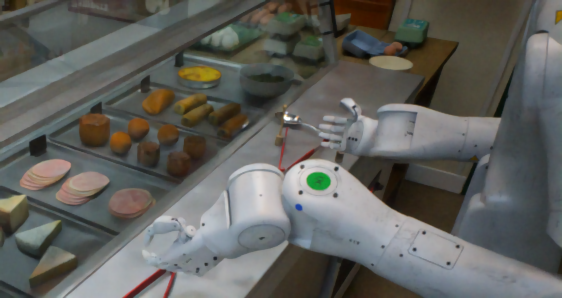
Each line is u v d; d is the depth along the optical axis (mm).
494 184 856
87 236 1404
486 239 884
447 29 2719
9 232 1410
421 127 1067
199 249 856
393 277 713
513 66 2644
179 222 862
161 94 1943
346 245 732
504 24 2585
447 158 1079
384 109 1100
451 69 2792
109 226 1436
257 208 745
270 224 738
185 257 878
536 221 835
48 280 1277
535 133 817
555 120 600
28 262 1328
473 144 1038
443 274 671
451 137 1051
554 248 842
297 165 754
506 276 640
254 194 756
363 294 2446
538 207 828
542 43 602
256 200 751
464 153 1053
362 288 2476
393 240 696
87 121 1741
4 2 3889
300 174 745
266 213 735
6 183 1606
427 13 2733
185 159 1587
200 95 1967
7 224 1392
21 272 1301
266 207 744
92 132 1736
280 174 779
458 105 2853
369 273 2553
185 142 1677
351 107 1282
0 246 1373
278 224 739
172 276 1091
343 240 728
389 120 1095
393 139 1089
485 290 650
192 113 1854
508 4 2541
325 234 739
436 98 2894
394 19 2825
